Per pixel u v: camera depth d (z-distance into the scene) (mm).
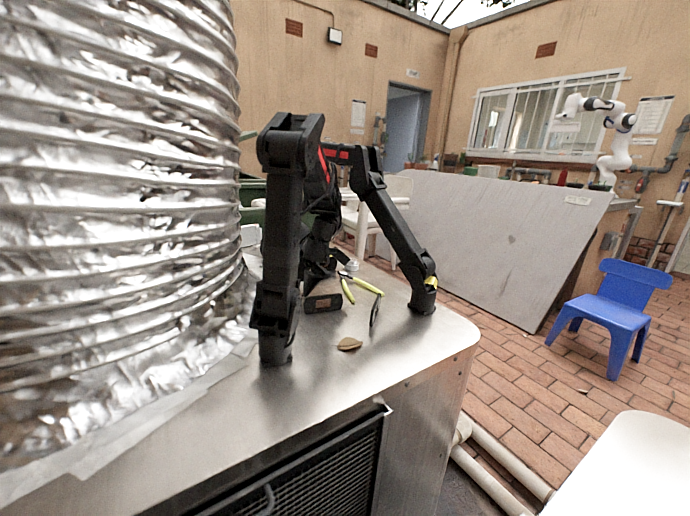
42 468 339
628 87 3132
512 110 4157
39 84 341
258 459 378
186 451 369
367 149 742
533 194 2183
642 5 2970
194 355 510
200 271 529
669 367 1605
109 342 422
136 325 446
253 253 1053
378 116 4410
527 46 3882
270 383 482
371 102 4401
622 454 400
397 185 2624
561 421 1226
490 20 4196
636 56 3052
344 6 3757
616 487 359
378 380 503
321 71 3852
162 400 437
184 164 496
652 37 2942
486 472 955
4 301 349
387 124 6000
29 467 339
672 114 2897
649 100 3013
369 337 618
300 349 568
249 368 512
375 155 776
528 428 1184
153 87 429
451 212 2621
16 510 302
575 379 1471
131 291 432
